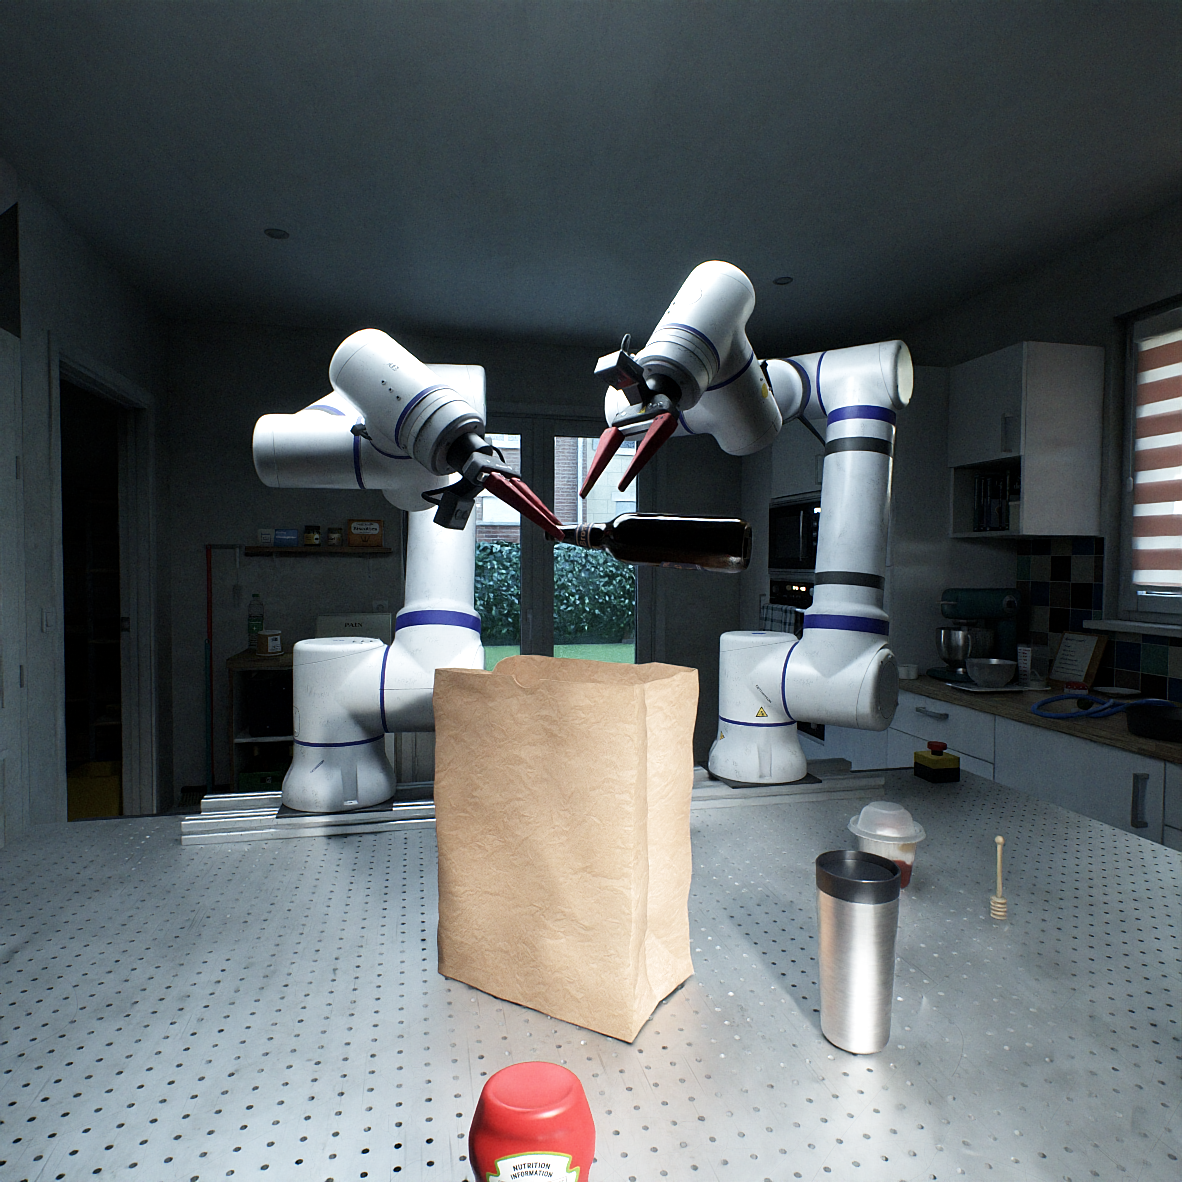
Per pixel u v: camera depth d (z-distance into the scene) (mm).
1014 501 2913
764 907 1080
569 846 803
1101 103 2043
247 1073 725
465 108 2081
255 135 2220
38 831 1364
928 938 994
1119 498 2858
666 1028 799
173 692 3964
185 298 3612
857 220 2749
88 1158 621
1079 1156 629
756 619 4382
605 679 955
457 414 926
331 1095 696
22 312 2465
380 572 4169
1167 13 1708
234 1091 701
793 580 3944
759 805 1533
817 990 871
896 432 3129
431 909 1068
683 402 1010
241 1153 627
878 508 1480
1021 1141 645
